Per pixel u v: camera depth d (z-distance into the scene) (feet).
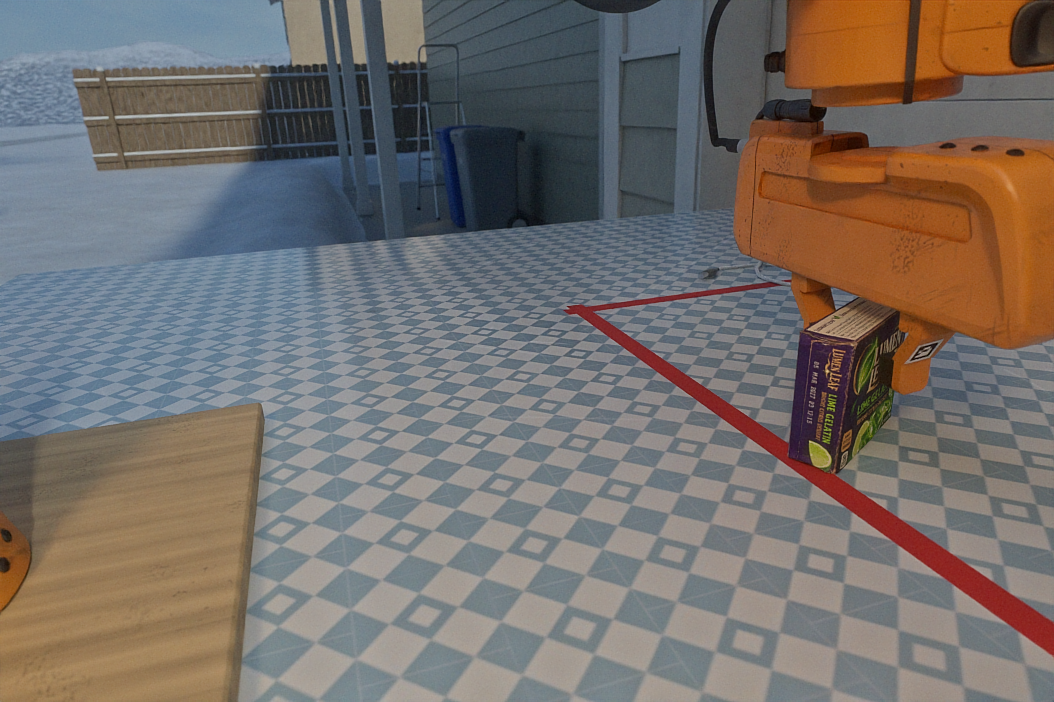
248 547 0.956
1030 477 1.102
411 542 0.999
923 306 0.977
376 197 28.091
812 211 1.165
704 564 0.928
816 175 1.073
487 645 0.804
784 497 1.074
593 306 2.088
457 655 0.792
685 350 1.704
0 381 1.676
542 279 2.428
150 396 1.552
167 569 0.884
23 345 1.936
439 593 0.893
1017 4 0.844
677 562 0.934
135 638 0.770
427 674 0.767
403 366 1.671
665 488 1.111
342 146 30.975
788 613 0.836
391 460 1.232
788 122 1.245
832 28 0.931
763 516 1.028
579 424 1.340
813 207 1.173
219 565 0.888
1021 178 0.800
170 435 1.252
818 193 1.153
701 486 1.113
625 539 0.987
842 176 1.027
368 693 0.745
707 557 0.942
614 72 6.186
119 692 0.699
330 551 0.986
